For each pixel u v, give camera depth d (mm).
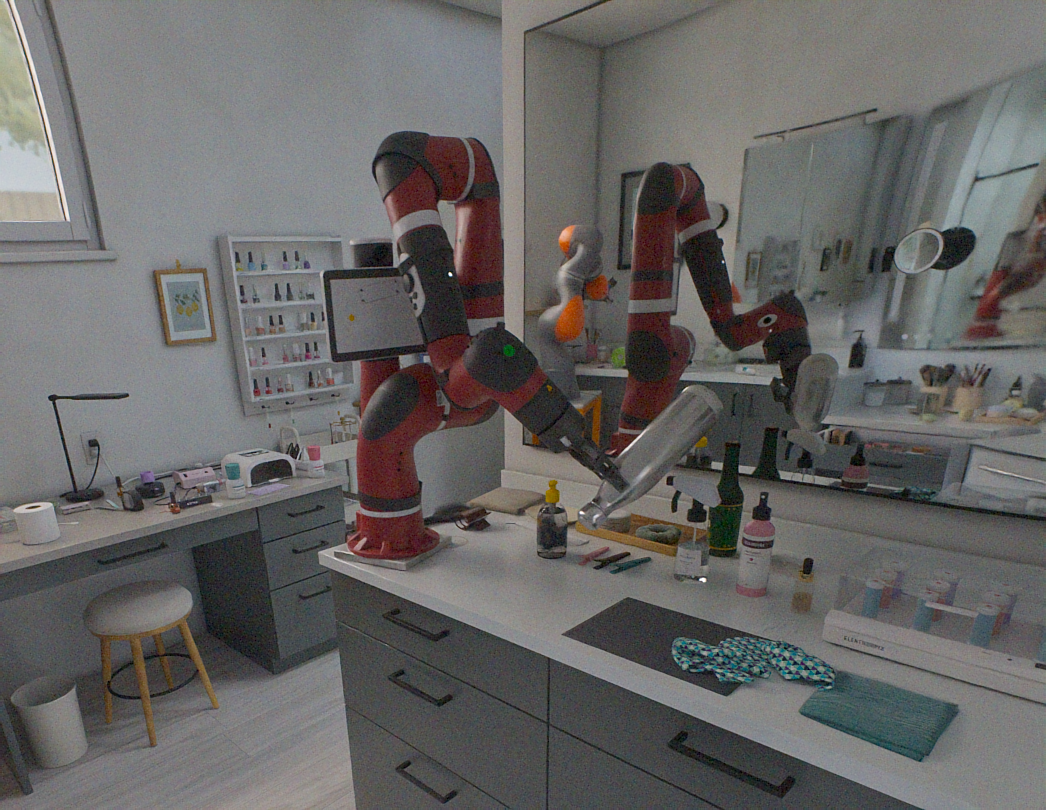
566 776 1244
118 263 2589
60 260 2444
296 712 2558
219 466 2969
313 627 2812
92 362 2614
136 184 2561
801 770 911
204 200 2739
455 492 4101
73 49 2339
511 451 1935
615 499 1188
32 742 2296
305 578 2740
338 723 2477
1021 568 1169
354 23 2968
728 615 1193
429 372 1358
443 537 1590
